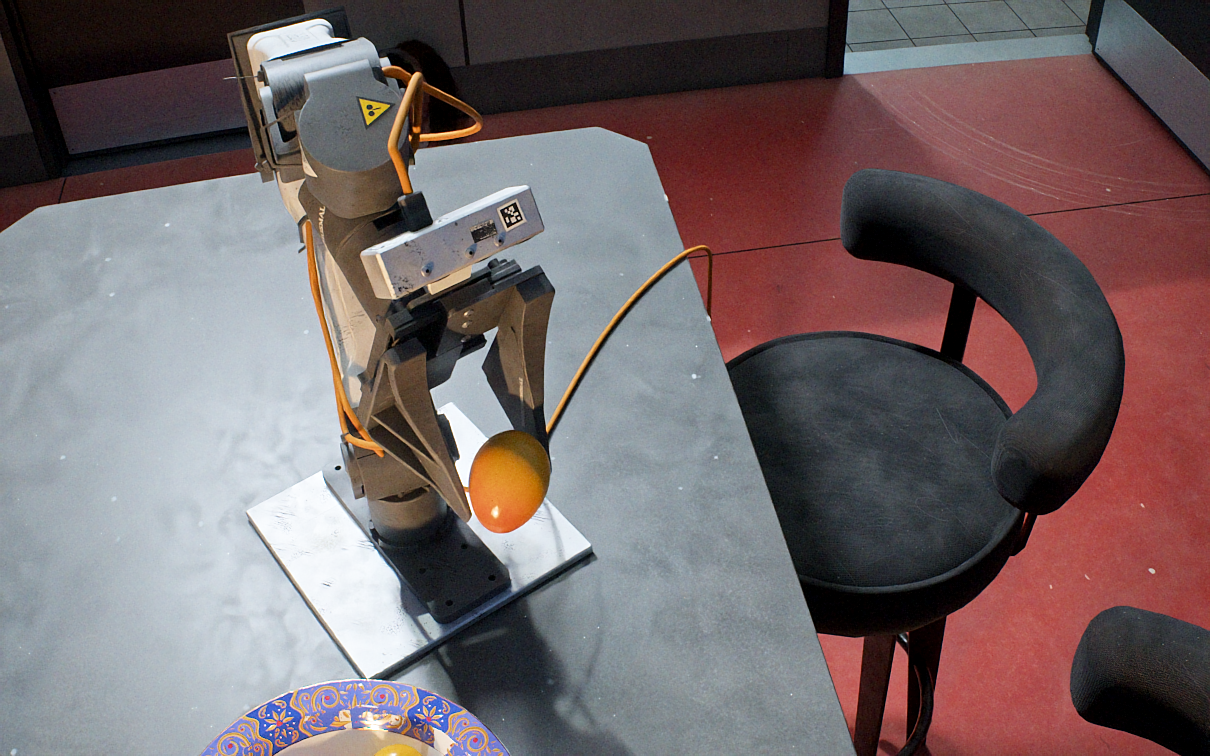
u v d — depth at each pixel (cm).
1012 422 116.6
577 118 340.3
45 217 141.8
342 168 62.9
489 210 62.9
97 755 89.5
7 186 331.6
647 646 95.7
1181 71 313.7
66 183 331.3
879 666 146.6
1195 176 311.7
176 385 119.5
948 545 130.8
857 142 326.8
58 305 129.5
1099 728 197.6
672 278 127.9
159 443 113.7
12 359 123.4
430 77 322.5
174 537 105.3
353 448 92.1
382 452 91.5
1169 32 315.7
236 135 343.4
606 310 124.7
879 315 276.2
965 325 150.5
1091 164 316.6
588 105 345.0
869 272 287.3
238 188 143.7
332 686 86.9
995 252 136.6
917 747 168.1
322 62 72.5
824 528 132.7
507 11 324.0
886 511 134.1
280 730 85.0
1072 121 332.0
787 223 302.0
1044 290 130.2
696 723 90.4
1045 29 370.9
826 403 146.7
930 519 132.7
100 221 140.5
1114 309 274.4
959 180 312.8
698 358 119.1
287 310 127.0
